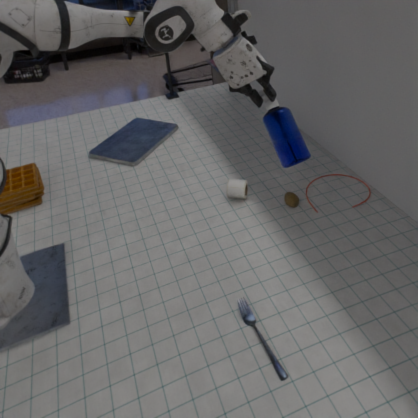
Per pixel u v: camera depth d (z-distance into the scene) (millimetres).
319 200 1523
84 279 1291
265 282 1229
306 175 1657
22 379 1057
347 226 1404
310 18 1716
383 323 1107
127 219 1505
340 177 1634
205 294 1208
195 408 965
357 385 986
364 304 1155
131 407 979
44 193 1681
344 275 1236
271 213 1478
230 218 1469
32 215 1570
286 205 1509
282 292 1197
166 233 1428
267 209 1497
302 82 1873
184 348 1080
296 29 1831
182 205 1548
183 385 1007
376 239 1349
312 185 1600
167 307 1182
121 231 1454
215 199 1564
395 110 1379
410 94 1308
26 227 1516
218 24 1009
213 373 1024
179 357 1062
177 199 1580
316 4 1659
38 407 1001
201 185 1644
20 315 1195
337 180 1619
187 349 1077
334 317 1126
